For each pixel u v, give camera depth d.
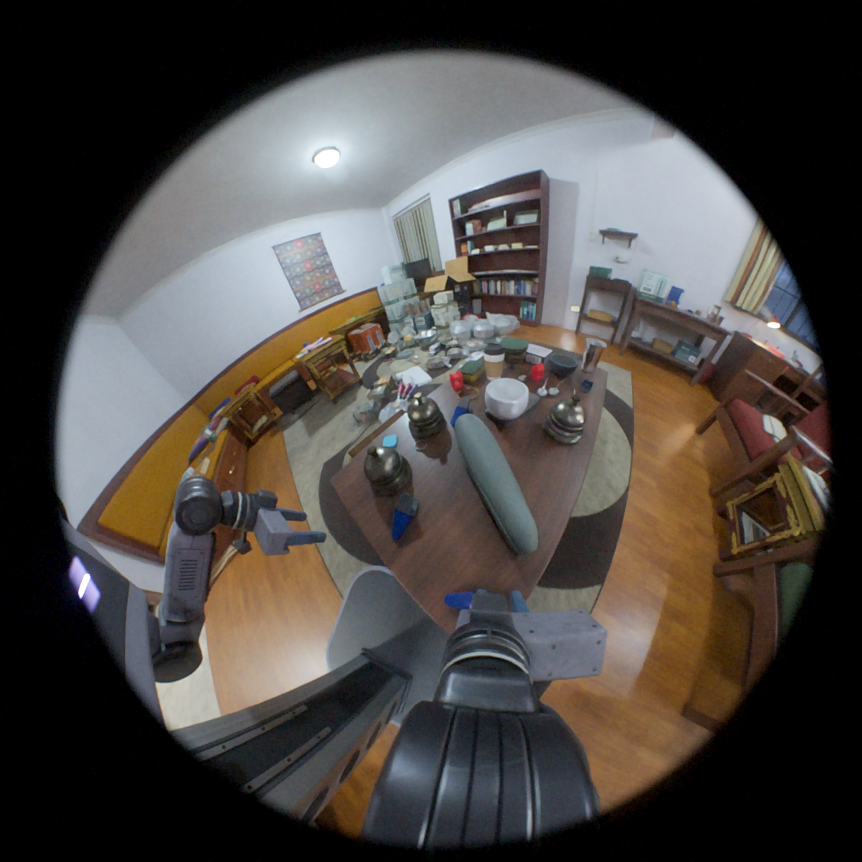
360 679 0.234
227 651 0.391
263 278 1.638
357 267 2.678
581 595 0.501
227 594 0.628
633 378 1.252
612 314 1.599
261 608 0.598
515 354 0.487
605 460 0.833
